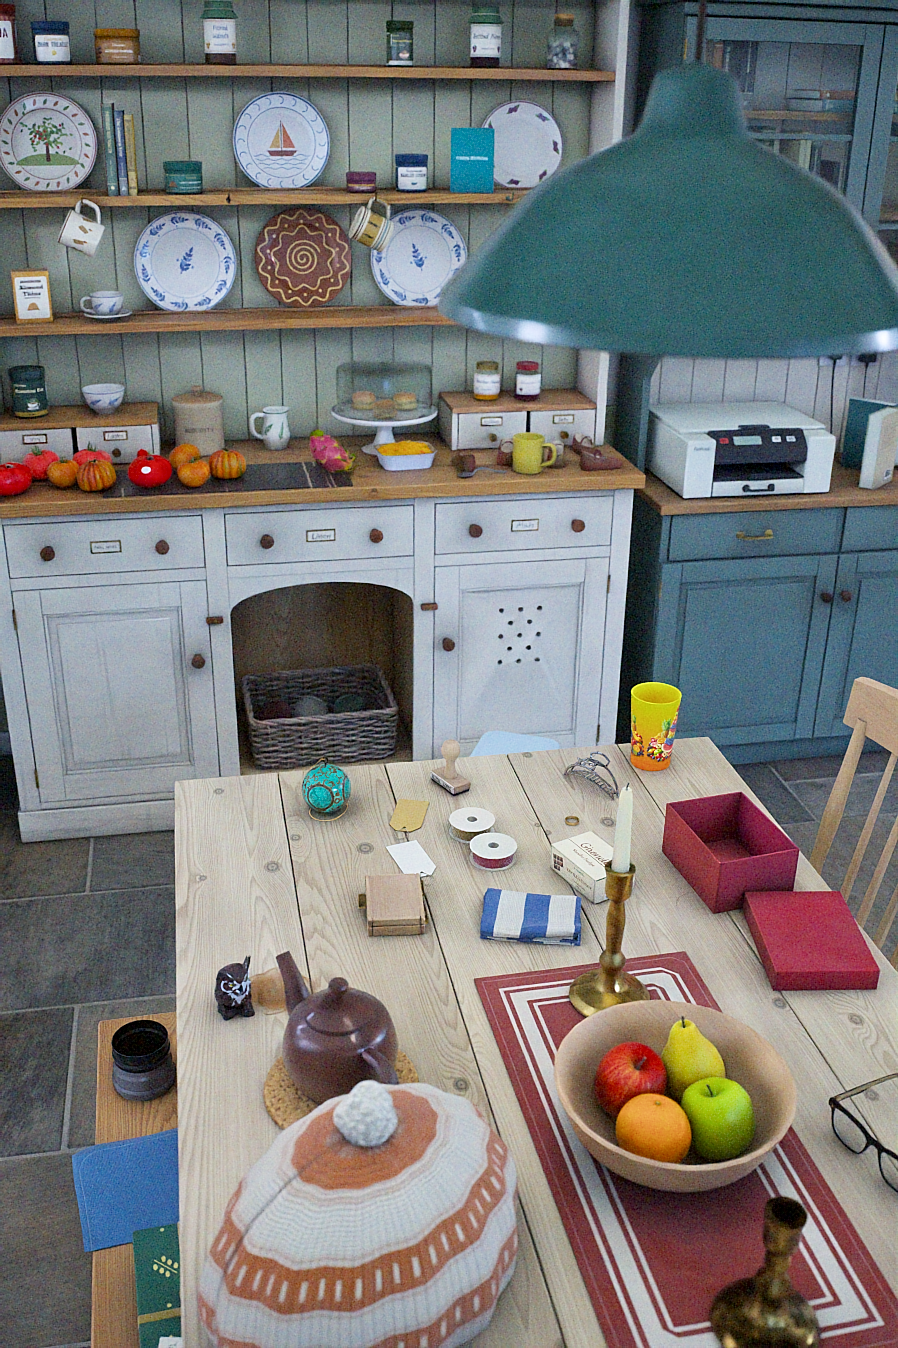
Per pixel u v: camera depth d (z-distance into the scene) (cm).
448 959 162.9
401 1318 105.6
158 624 308.3
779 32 292.8
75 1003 268.5
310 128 308.9
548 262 88.1
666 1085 134.2
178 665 314.1
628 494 318.0
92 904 300.6
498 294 89.8
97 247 288.9
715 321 82.7
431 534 312.2
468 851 185.8
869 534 340.7
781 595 341.7
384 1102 109.1
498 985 157.9
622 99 303.5
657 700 210.2
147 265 313.7
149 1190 166.4
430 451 317.0
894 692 196.6
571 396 341.4
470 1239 109.5
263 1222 105.2
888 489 341.4
